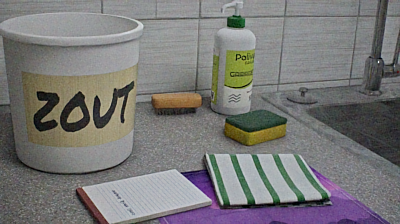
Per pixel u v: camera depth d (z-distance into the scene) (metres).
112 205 0.699
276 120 0.963
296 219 0.703
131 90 0.814
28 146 0.790
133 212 0.685
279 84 1.274
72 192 0.743
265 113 0.995
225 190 0.747
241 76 1.048
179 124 1.013
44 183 0.763
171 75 1.157
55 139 0.769
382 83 1.361
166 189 0.746
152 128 0.987
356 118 1.205
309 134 0.998
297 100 1.161
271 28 1.217
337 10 1.272
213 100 1.081
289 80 1.279
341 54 1.316
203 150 0.904
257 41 1.213
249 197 0.729
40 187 0.751
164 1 1.100
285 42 1.243
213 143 0.935
